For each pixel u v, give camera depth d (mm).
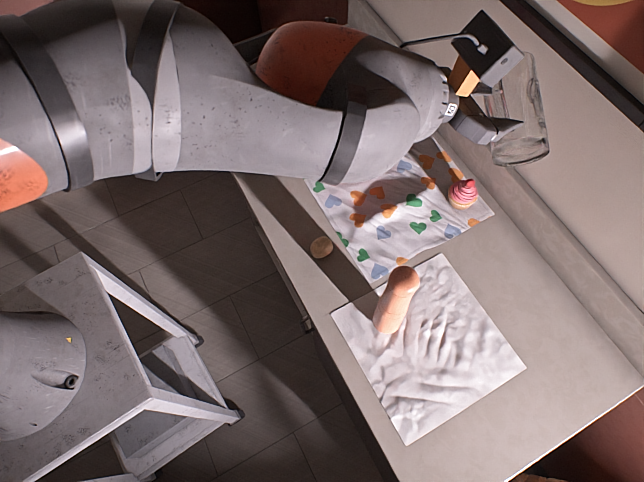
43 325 791
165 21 303
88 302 890
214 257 1921
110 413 797
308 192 994
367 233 945
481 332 850
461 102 525
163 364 1410
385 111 372
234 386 1684
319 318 866
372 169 414
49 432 785
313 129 353
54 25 275
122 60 286
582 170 745
